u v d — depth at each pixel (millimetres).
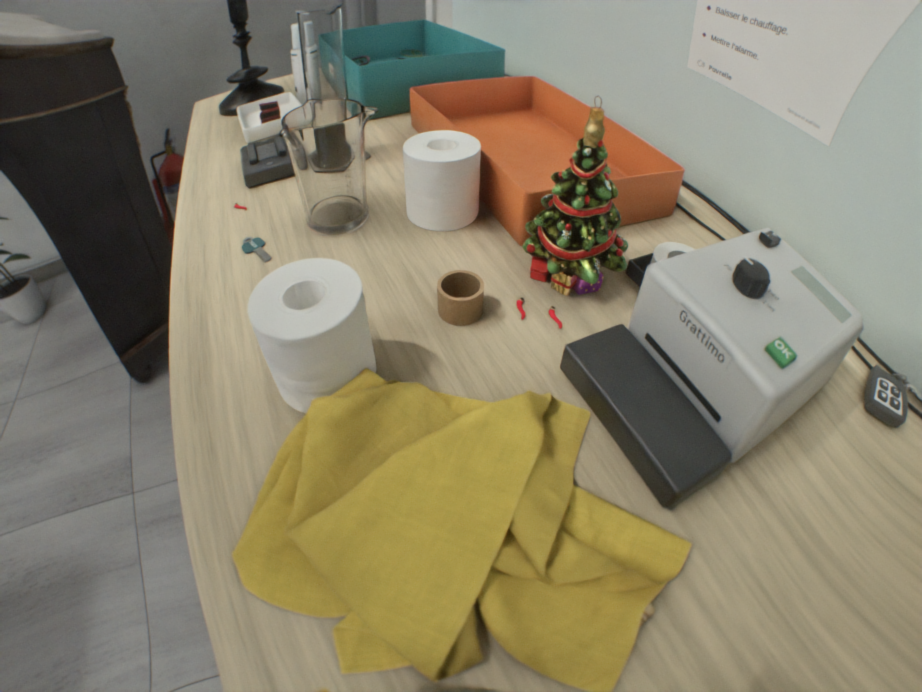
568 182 345
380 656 208
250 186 531
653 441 270
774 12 336
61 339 1569
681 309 280
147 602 929
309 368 281
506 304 393
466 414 290
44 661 824
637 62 544
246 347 358
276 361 281
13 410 1307
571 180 345
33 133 822
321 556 228
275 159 539
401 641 203
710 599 224
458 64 663
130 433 1294
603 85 627
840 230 362
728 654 198
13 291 1553
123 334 1289
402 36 906
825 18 303
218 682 820
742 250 315
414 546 236
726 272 295
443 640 204
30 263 1775
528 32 732
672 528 260
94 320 1650
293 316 274
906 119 279
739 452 267
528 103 694
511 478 263
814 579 221
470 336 369
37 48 753
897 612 206
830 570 224
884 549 230
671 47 478
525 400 296
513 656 207
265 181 536
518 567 233
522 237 438
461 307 362
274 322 270
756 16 353
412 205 457
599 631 217
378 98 651
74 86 829
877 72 285
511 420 287
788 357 237
